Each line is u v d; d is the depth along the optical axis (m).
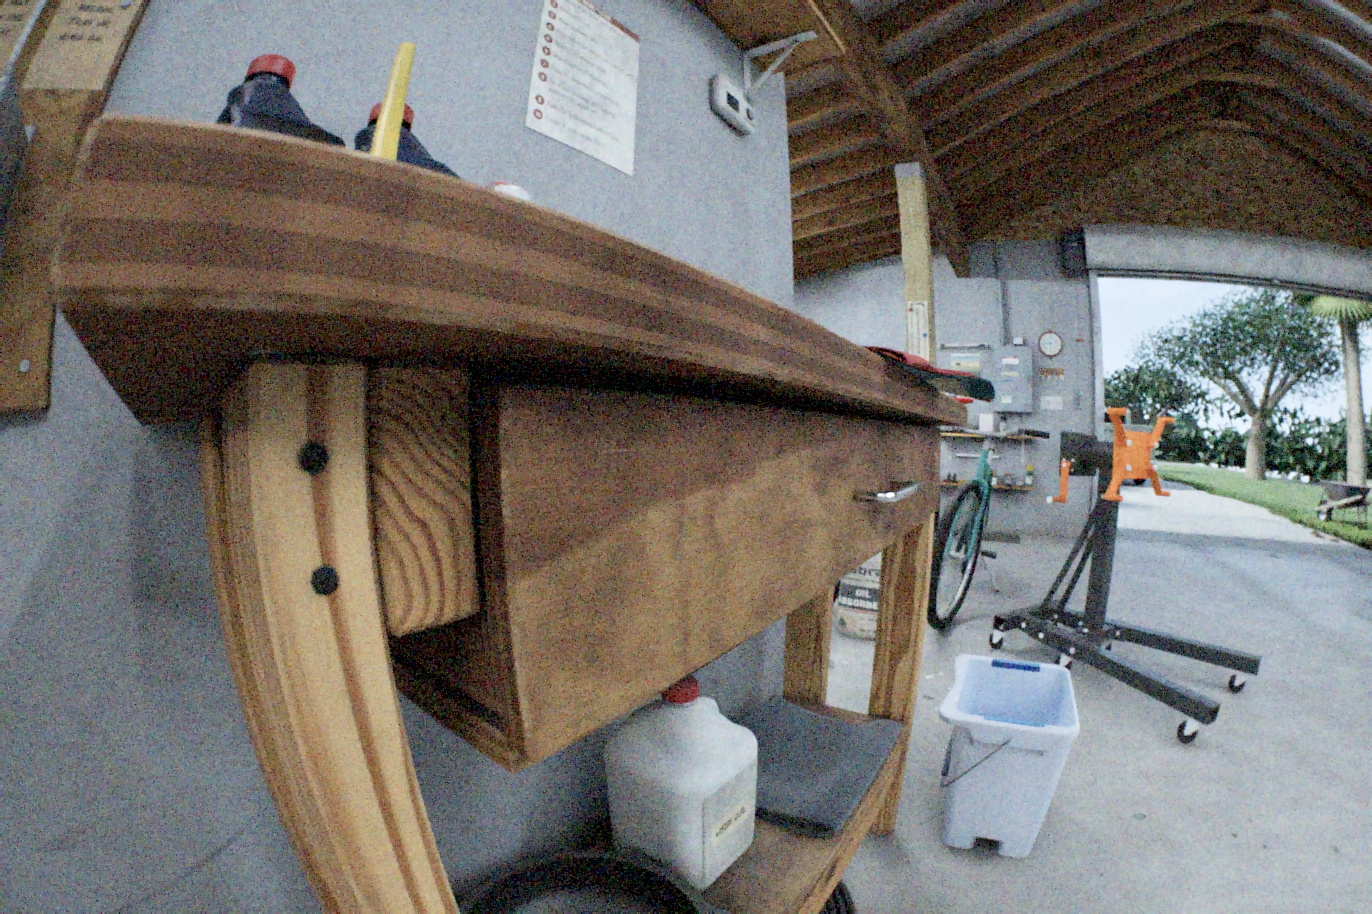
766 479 0.308
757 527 0.303
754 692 1.113
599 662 0.202
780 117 1.061
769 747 0.858
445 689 0.221
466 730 0.206
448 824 0.503
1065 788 1.027
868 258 4.960
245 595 0.144
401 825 0.145
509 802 0.579
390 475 0.147
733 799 0.571
